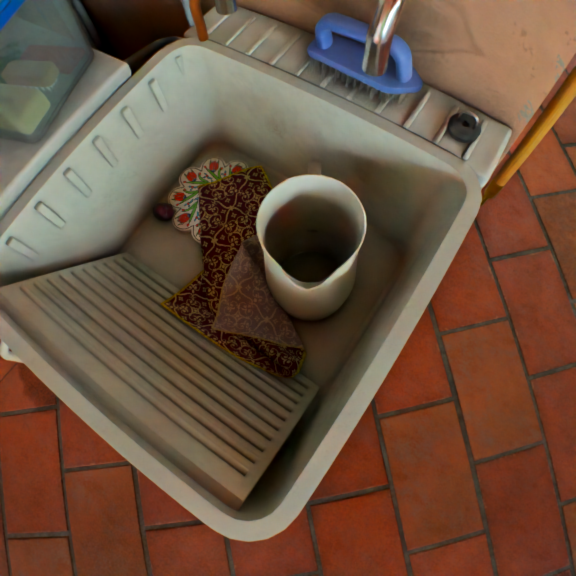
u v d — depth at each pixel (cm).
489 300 109.6
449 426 99.9
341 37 49.2
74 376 42.8
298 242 63.2
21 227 49.0
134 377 45.7
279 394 54.6
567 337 104.8
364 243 66.9
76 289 53.7
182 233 69.3
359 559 91.0
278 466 52.8
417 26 44.3
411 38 46.4
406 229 62.2
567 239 114.0
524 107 44.6
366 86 50.7
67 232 56.4
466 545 90.2
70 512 97.3
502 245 114.5
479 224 117.0
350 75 48.0
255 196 69.1
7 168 47.7
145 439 40.4
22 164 47.7
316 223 57.2
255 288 61.5
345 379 49.3
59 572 92.0
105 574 91.9
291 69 52.3
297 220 55.6
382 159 52.9
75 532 95.5
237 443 43.5
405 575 89.0
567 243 113.6
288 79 51.7
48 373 41.0
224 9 35.2
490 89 45.7
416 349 106.6
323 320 63.2
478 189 45.2
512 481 94.3
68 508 97.6
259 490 44.7
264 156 70.1
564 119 128.2
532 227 115.8
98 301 54.2
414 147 47.7
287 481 40.8
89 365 44.0
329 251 64.6
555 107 47.5
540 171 121.9
